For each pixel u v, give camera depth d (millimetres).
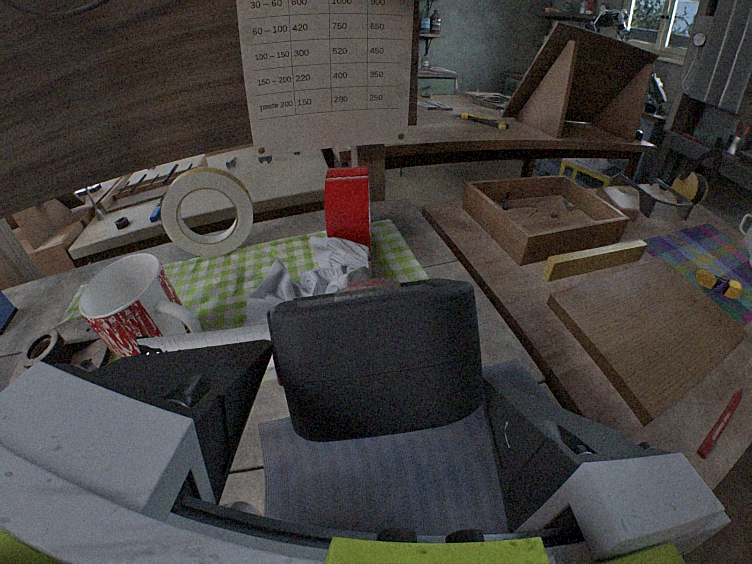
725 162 1147
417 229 444
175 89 293
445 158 671
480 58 2680
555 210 581
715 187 1575
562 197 628
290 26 291
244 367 84
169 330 243
